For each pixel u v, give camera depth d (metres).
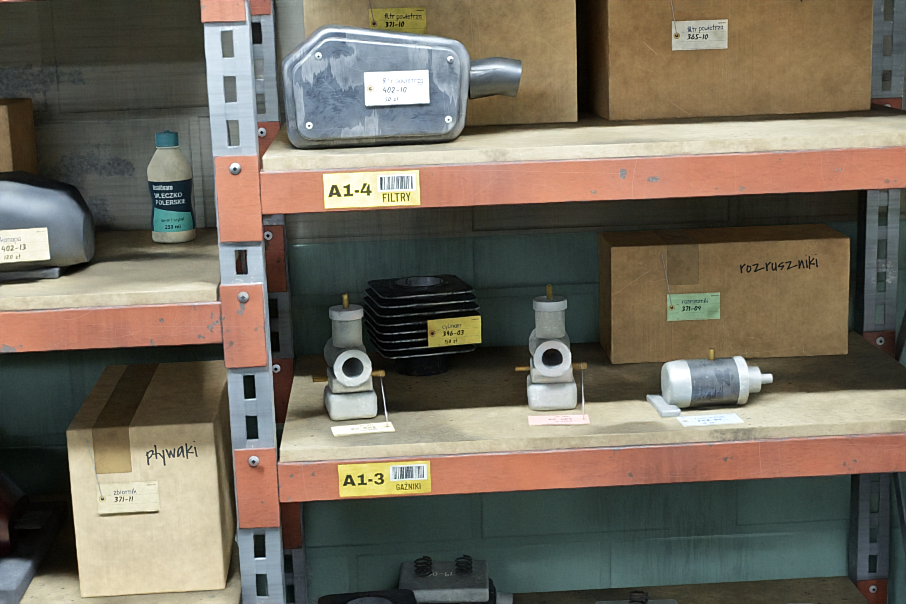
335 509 2.312
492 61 1.808
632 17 1.962
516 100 1.979
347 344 1.869
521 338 2.271
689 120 1.960
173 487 1.832
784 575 2.376
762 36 1.979
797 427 1.796
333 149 1.754
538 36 1.963
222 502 1.884
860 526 2.299
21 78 2.151
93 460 1.818
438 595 2.139
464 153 1.706
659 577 2.365
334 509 2.312
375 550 2.332
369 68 1.734
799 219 2.257
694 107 1.993
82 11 2.136
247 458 1.763
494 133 1.877
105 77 2.156
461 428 1.827
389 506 2.316
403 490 1.781
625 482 1.794
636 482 1.795
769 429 1.795
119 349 2.242
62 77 2.153
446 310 2.034
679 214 2.243
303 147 1.761
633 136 1.784
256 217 1.704
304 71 1.726
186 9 2.142
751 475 1.801
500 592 2.209
